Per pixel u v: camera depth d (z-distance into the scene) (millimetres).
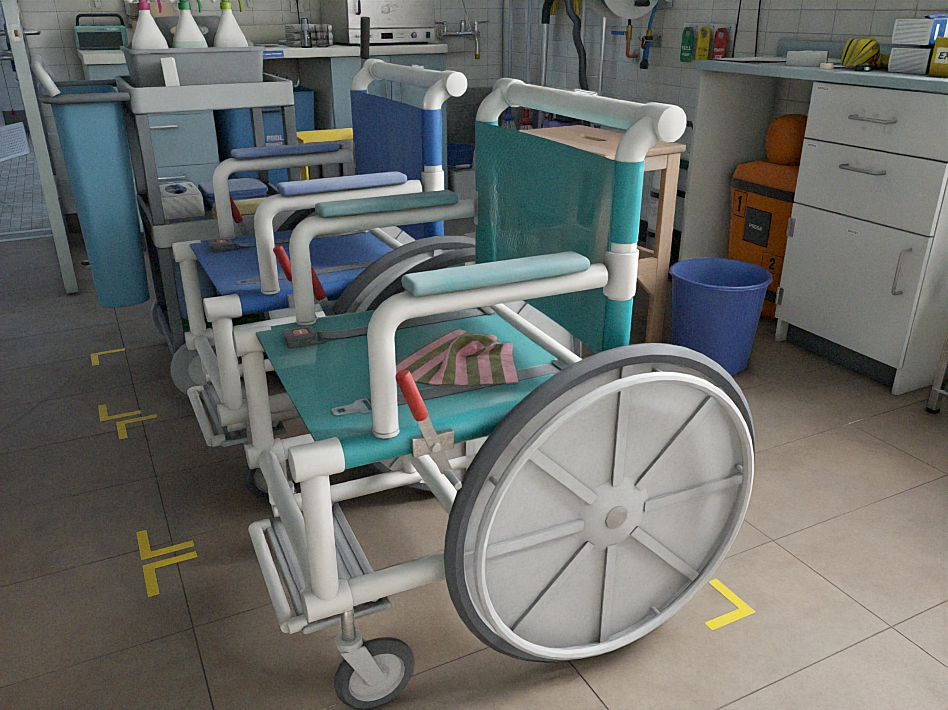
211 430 1913
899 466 2030
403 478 1657
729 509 1453
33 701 1357
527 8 4341
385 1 3920
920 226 2204
